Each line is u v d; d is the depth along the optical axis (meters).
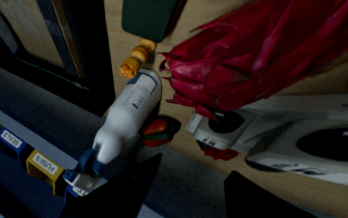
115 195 0.080
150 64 0.324
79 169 0.296
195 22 0.231
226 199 0.096
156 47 0.286
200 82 0.193
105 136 0.312
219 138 0.283
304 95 0.256
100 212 0.065
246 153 0.344
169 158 0.567
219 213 0.485
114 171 0.592
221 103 0.194
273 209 0.076
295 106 0.252
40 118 0.742
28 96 0.802
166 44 0.271
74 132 0.681
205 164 0.508
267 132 0.299
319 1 0.169
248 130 0.319
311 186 0.395
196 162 0.544
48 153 0.456
